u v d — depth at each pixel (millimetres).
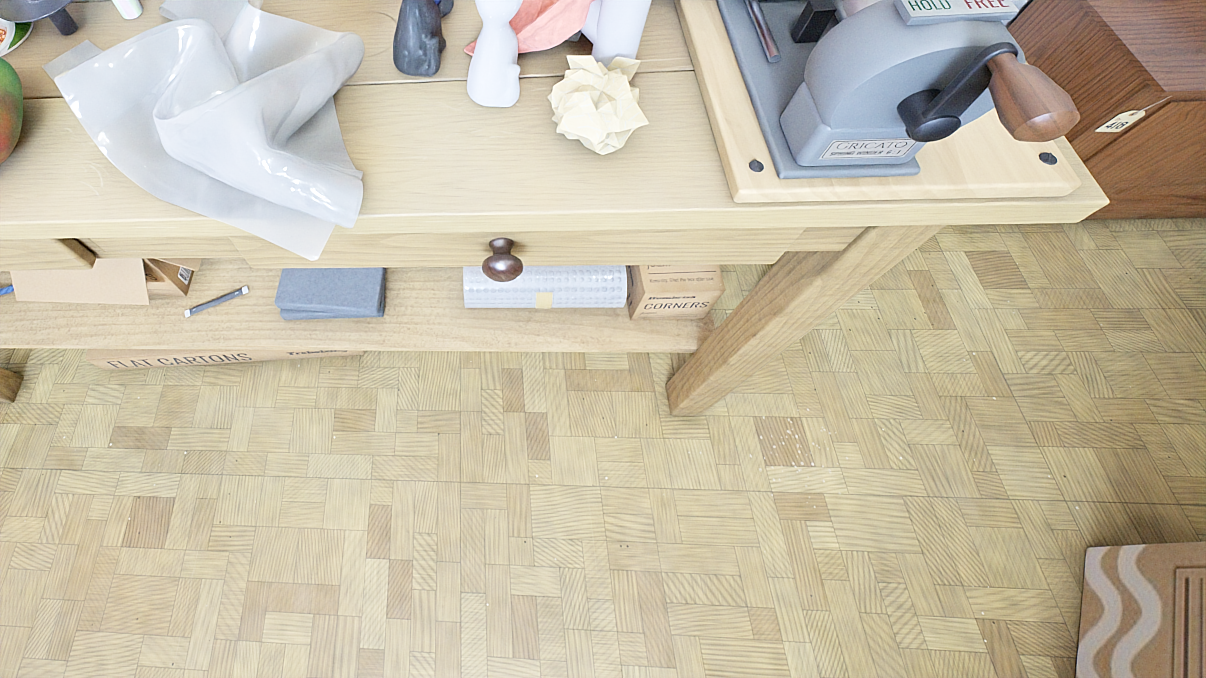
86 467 1086
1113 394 977
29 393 1175
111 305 1049
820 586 882
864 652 837
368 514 996
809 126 373
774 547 913
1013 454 946
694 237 483
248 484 1041
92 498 1056
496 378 1095
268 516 1011
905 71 317
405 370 1121
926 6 310
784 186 397
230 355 1121
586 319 945
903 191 390
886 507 926
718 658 850
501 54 445
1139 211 1107
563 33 453
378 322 979
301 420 1091
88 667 922
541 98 480
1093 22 926
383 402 1093
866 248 509
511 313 964
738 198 405
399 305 991
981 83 297
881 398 1010
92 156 498
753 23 468
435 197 440
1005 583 861
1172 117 894
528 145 456
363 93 504
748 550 915
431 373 1113
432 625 905
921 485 937
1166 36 855
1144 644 737
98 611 961
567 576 921
